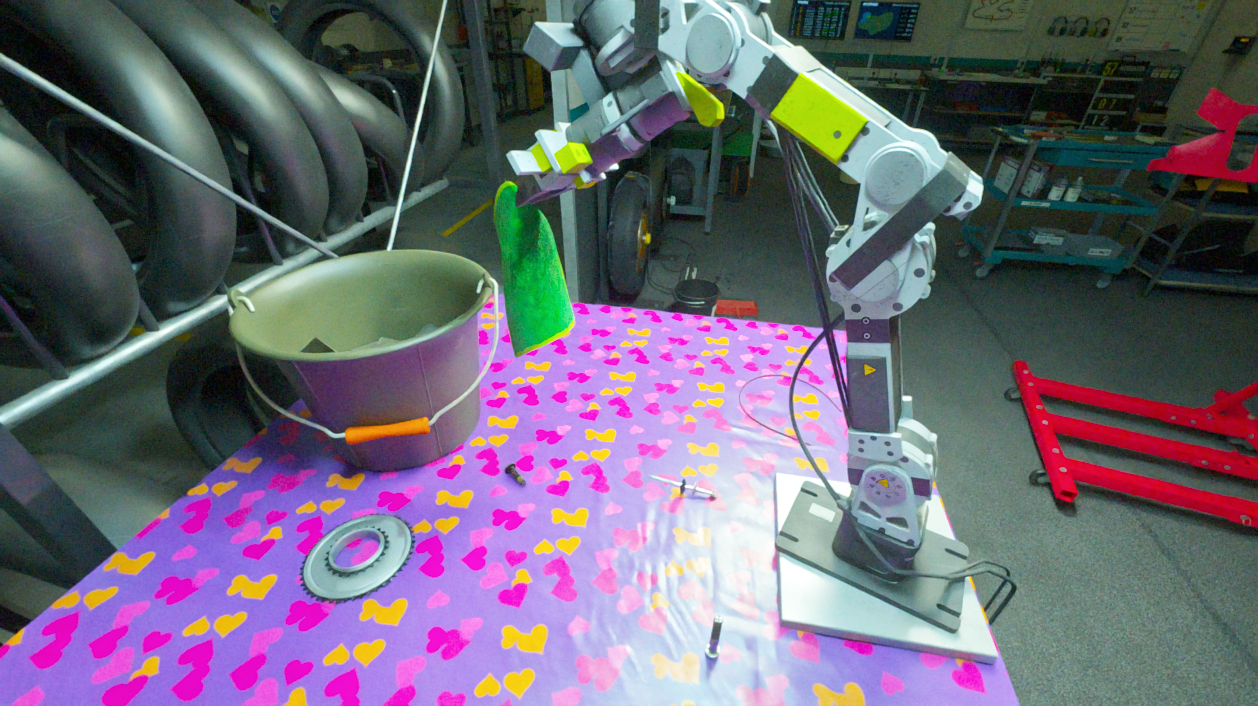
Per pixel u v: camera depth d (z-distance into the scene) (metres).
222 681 0.514
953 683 0.532
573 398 0.906
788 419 0.875
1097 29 6.125
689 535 0.674
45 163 0.649
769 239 3.967
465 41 7.206
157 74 0.783
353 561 0.629
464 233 3.894
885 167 0.395
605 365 0.994
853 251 0.440
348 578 0.605
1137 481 1.764
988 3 6.228
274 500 0.703
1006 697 0.522
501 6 8.129
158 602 0.580
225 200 0.882
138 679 0.514
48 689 0.504
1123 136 3.208
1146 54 6.271
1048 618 1.485
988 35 6.407
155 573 0.609
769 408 0.898
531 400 0.899
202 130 0.833
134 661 0.528
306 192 1.066
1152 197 5.272
